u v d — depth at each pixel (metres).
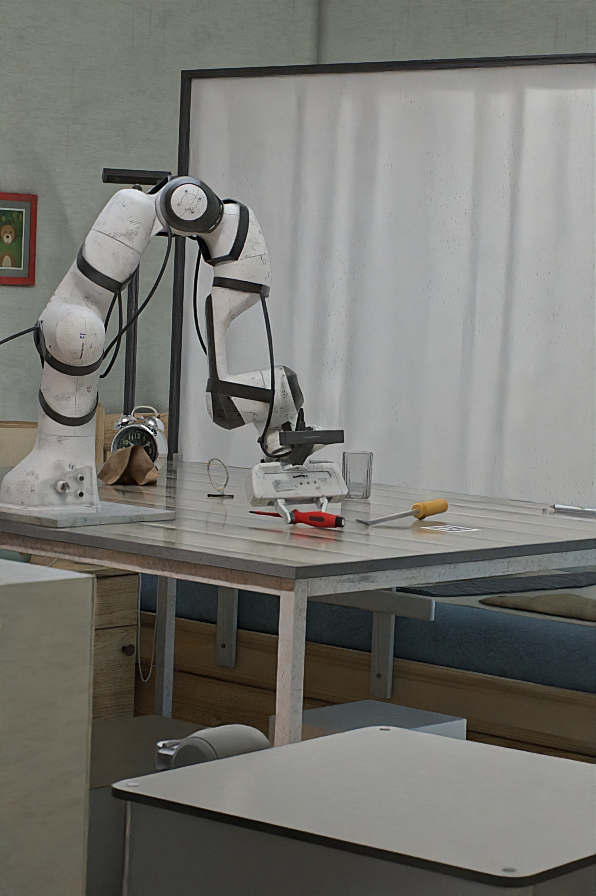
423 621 5.705
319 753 2.295
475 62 5.121
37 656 1.835
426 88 5.250
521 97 5.066
